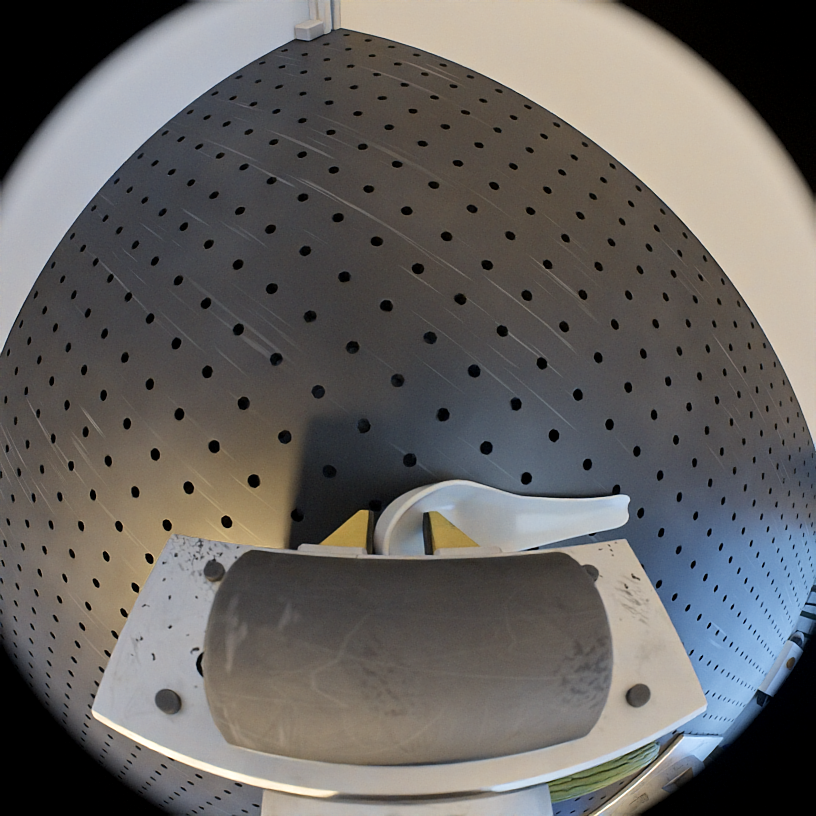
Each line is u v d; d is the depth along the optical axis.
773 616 0.181
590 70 0.130
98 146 0.124
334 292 0.163
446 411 0.167
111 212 0.155
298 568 0.061
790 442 0.191
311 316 0.170
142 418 0.150
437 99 0.178
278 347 0.159
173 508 0.149
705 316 0.184
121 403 0.150
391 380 0.174
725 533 0.176
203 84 0.157
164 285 0.156
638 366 0.175
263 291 0.160
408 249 0.168
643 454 0.172
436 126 0.176
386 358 0.163
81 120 0.093
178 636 0.059
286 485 0.155
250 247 0.161
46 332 0.146
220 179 0.162
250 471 0.154
